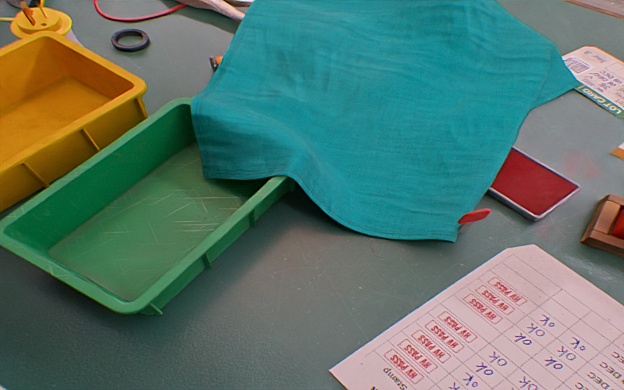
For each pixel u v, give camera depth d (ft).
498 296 1.354
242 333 1.295
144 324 1.304
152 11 1.975
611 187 1.563
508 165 1.565
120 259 1.396
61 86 1.745
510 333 1.300
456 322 1.312
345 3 1.992
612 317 1.330
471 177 1.507
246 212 1.265
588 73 1.820
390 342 1.282
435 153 1.591
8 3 1.978
